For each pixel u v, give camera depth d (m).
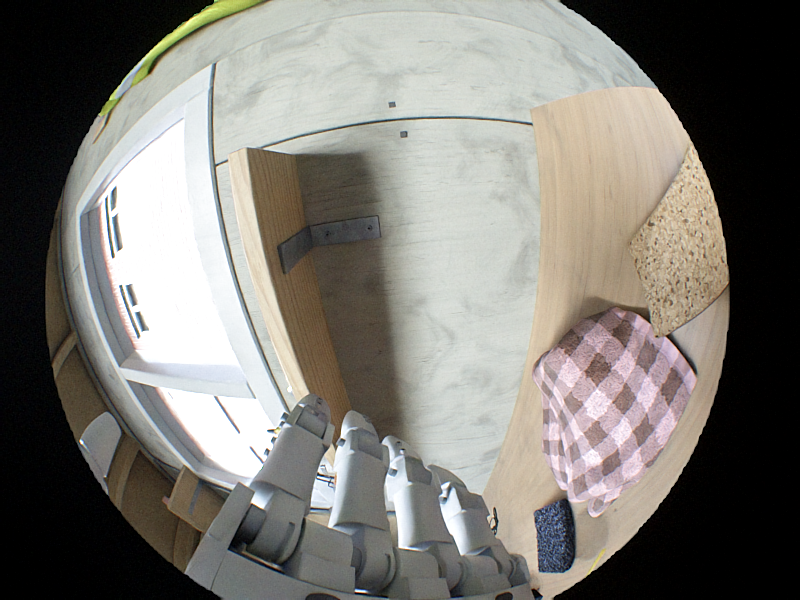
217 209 0.262
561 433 0.177
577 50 0.145
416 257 0.294
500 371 0.363
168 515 0.584
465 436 0.427
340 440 0.079
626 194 0.119
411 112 0.228
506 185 0.258
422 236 0.284
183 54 0.139
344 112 0.227
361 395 0.379
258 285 0.188
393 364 0.354
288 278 0.219
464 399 0.385
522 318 0.326
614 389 0.121
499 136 0.234
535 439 0.302
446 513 0.066
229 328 0.327
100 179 0.201
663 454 0.060
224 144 0.232
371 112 0.228
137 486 0.488
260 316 0.326
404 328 0.331
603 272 0.169
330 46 0.187
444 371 0.360
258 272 0.184
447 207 0.271
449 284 0.307
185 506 0.456
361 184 0.261
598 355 0.139
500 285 0.307
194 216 0.262
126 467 0.446
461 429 0.418
